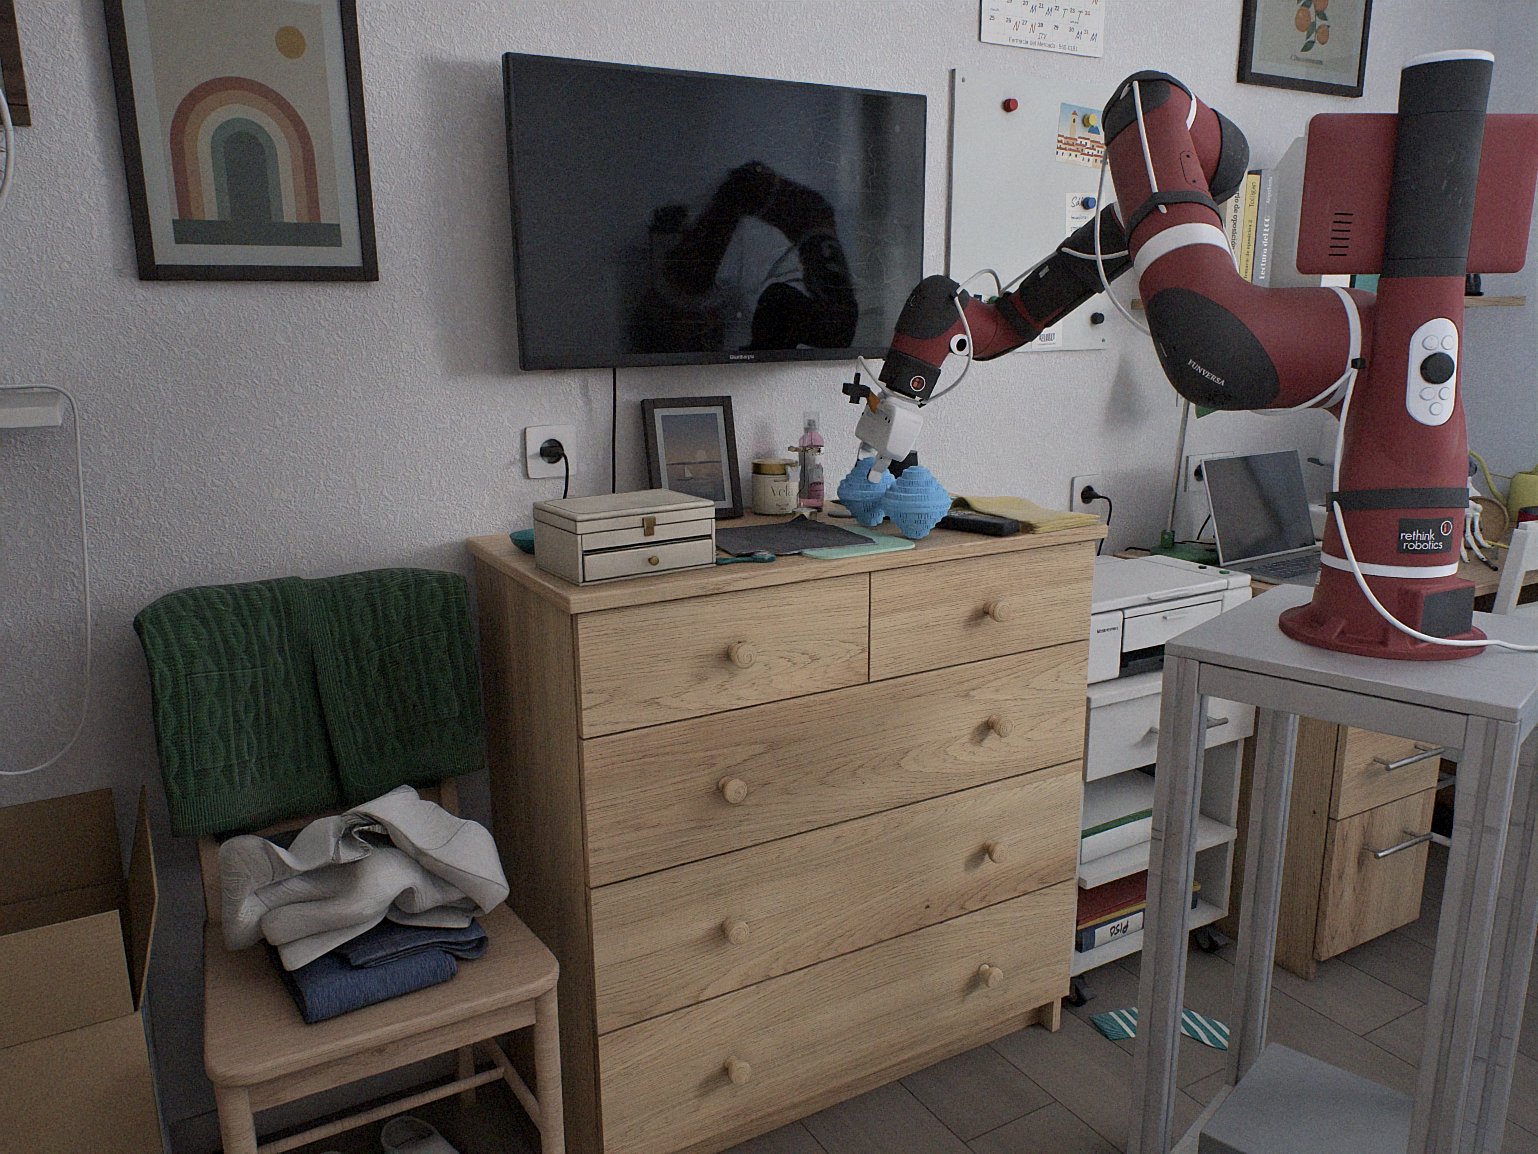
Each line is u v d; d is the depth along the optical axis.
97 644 1.567
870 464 1.793
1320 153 1.204
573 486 1.864
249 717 1.536
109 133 1.459
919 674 1.709
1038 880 1.929
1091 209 2.278
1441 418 1.208
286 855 1.378
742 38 1.856
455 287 1.709
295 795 1.595
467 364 1.740
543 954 1.488
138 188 1.469
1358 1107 1.487
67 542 1.525
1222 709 2.132
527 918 1.777
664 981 1.588
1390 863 2.230
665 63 1.801
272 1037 1.322
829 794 1.668
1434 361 1.193
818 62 1.932
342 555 1.704
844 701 1.648
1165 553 2.390
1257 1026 1.657
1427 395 1.203
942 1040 1.889
